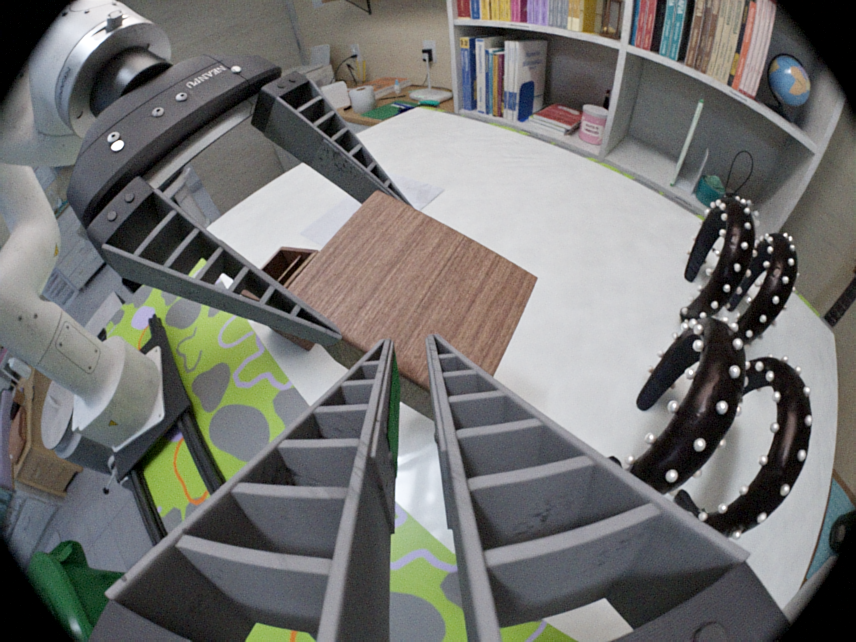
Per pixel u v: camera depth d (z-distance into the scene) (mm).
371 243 147
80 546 396
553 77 870
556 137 801
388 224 152
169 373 335
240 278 106
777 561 124
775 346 281
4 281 102
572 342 336
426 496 264
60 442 531
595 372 313
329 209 521
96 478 1018
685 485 225
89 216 69
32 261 142
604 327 342
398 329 133
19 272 122
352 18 1181
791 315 301
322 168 160
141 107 79
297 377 346
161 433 287
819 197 369
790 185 355
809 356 253
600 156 732
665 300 352
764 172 508
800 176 304
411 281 142
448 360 92
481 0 586
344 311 132
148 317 438
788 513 153
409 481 273
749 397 255
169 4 737
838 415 422
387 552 50
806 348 262
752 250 206
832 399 199
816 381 228
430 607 203
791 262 172
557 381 313
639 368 307
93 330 761
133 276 93
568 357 327
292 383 342
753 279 287
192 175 2523
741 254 211
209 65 102
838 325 449
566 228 441
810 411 99
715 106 519
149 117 82
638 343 324
